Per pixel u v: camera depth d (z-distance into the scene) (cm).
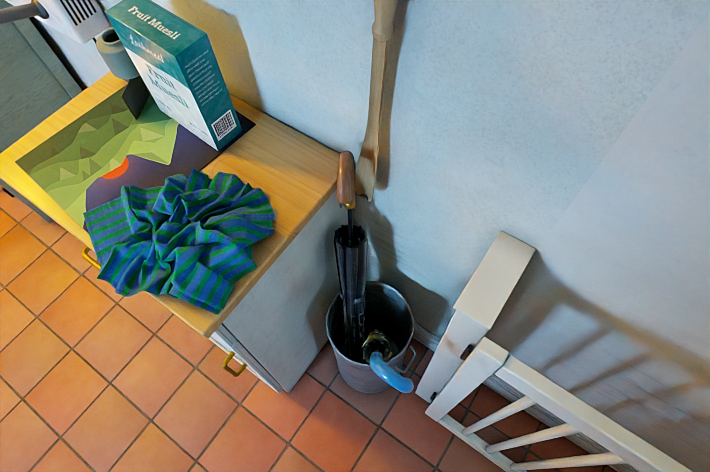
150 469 134.7
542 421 136.5
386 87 68.3
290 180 88.1
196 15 84.7
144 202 86.1
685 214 53.8
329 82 75.8
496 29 50.3
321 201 86.4
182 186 85.9
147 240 81.9
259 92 92.4
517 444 98.2
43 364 151.2
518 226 74.7
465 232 85.8
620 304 74.1
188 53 73.0
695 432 90.8
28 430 141.3
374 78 64.1
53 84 153.8
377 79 64.1
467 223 83.0
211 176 89.3
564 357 100.2
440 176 77.1
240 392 144.5
